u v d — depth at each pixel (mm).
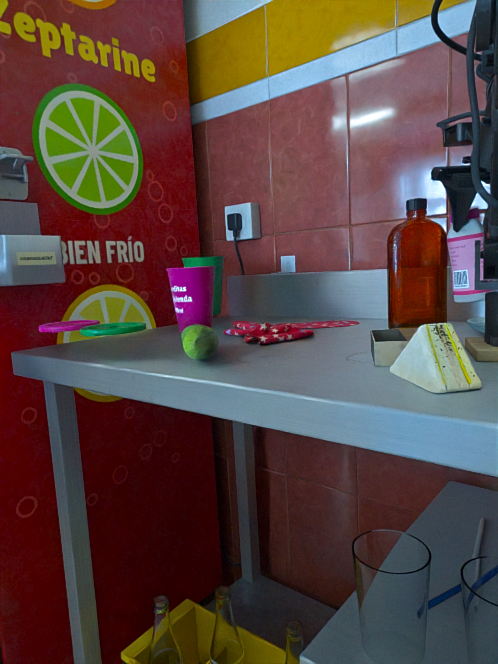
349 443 420
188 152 1214
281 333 755
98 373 656
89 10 992
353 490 1127
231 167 1223
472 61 520
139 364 640
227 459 1384
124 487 1109
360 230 1026
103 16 1016
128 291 1093
